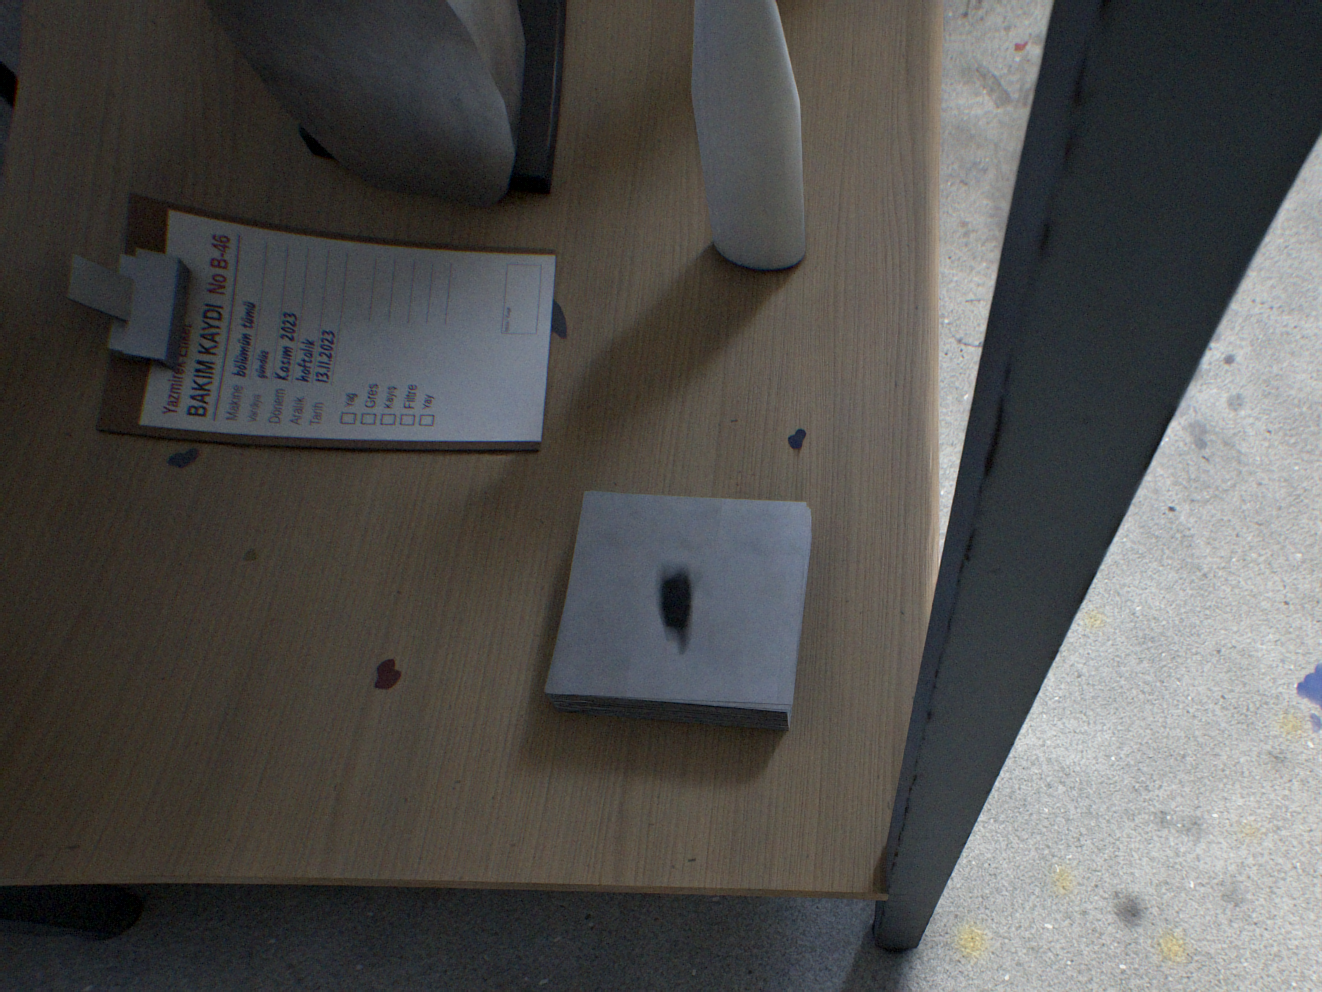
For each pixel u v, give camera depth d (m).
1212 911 0.836
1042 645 0.291
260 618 0.695
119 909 0.825
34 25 0.882
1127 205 0.156
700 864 0.623
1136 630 0.950
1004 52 1.278
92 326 0.788
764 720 0.650
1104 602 0.963
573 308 0.818
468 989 0.807
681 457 0.757
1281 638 0.946
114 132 0.857
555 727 0.662
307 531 0.725
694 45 0.708
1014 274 0.185
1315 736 0.904
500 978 0.810
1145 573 0.976
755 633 0.656
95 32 0.888
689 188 0.874
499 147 0.814
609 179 0.876
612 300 0.822
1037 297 0.172
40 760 0.651
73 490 0.732
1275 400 1.065
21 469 0.737
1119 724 0.908
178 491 0.736
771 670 0.644
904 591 0.709
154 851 0.626
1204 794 0.880
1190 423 1.053
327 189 0.857
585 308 0.818
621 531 0.689
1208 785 0.883
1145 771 0.889
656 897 0.838
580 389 0.783
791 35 0.945
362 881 0.625
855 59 0.935
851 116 0.909
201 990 0.808
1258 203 0.157
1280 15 0.138
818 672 0.681
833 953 0.819
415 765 0.650
